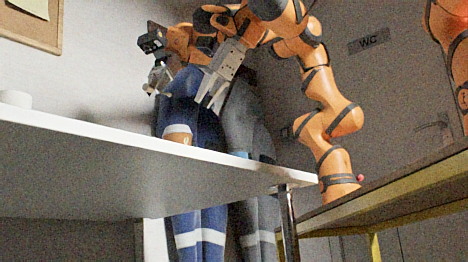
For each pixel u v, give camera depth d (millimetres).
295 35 1077
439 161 678
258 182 1154
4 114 601
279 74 2539
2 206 1156
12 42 1476
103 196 1148
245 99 2237
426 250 1887
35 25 1544
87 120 1623
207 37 1148
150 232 1711
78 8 1728
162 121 1811
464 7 836
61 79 1584
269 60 2604
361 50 2255
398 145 2047
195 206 1435
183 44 1240
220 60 1101
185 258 1685
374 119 2145
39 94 1502
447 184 901
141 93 1868
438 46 2017
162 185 1084
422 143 1981
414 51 2083
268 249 2085
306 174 1203
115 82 1774
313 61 1581
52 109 1525
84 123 696
